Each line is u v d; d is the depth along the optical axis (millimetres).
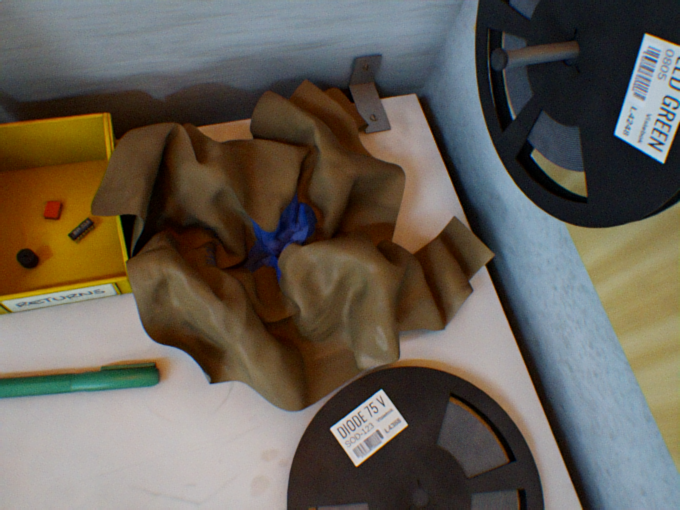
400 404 398
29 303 381
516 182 345
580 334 399
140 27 381
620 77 252
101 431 373
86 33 372
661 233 295
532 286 443
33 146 405
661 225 294
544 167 377
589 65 268
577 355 407
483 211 491
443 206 477
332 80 498
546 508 397
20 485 354
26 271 400
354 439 384
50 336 390
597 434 403
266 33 421
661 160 240
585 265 358
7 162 416
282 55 449
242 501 370
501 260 479
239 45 424
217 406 390
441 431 397
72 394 378
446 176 489
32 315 394
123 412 379
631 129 252
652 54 233
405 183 480
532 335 458
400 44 478
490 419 404
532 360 465
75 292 382
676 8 218
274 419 392
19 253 391
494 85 362
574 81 280
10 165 420
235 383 397
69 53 384
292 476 370
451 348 431
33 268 402
